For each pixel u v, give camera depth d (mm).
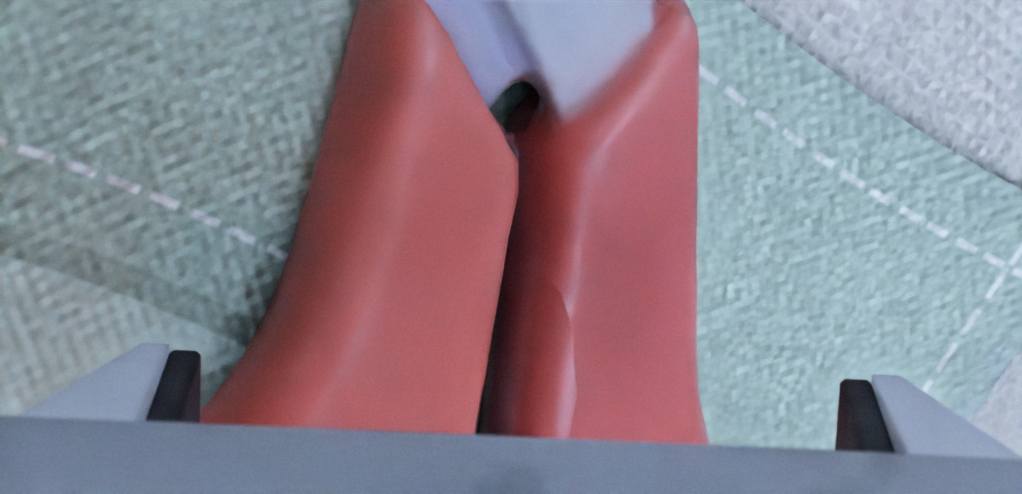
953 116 240
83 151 200
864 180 235
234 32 203
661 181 211
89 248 203
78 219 202
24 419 103
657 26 210
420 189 201
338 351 202
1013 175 245
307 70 207
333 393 203
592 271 210
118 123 201
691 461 102
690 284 216
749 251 231
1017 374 253
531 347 213
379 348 204
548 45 206
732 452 103
